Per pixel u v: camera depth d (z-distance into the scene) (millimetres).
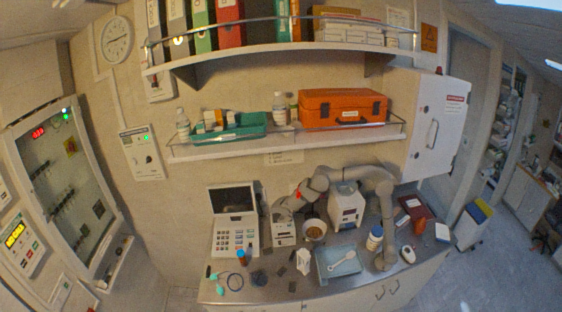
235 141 704
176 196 1046
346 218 919
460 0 515
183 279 1482
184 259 1331
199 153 653
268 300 690
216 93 816
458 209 1461
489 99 965
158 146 892
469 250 1275
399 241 846
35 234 324
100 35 554
